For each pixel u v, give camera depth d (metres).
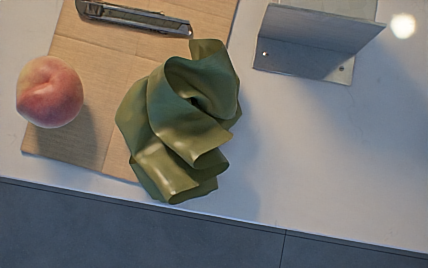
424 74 0.783
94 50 0.780
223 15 0.784
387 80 0.783
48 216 1.680
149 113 0.713
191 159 0.683
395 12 0.789
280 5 0.647
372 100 0.780
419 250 0.766
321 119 0.778
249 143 0.776
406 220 0.769
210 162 0.704
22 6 0.788
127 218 1.680
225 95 0.728
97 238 1.676
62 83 0.706
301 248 1.676
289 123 0.778
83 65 0.778
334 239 1.678
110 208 1.682
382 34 0.787
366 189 0.772
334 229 0.768
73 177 0.771
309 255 1.675
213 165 0.702
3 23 0.786
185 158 0.689
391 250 1.677
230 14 0.784
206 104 0.714
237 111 0.768
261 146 0.775
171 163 0.726
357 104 0.780
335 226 0.768
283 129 0.777
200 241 1.676
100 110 0.774
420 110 0.780
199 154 0.683
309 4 0.656
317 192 0.771
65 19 0.783
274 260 1.673
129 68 0.778
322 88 0.781
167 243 1.676
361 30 0.674
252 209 0.769
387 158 0.775
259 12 0.789
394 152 0.776
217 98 0.731
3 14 0.787
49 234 1.676
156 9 0.784
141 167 0.730
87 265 1.670
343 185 0.772
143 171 0.741
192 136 0.714
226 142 0.776
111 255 1.672
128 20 0.777
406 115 0.779
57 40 0.780
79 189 0.770
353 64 0.781
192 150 0.689
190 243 1.676
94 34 0.781
